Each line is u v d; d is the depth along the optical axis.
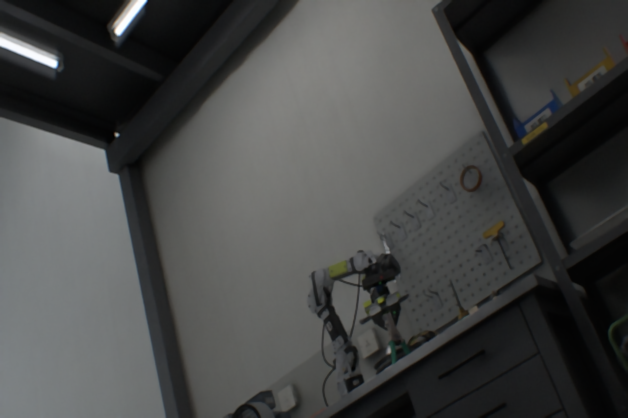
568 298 1.851
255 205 3.273
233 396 3.191
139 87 3.810
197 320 3.427
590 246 1.835
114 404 3.774
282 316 3.063
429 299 2.571
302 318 2.986
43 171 4.651
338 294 2.876
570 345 2.068
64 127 3.684
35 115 3.545
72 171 4.406
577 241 1.904
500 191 2.446
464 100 2.614
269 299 3.129
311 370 2.913
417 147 2.723
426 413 1.918
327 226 2.966
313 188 3.049
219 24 3.367
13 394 4.497
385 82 2.871
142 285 3.571
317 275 2.404
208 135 3.572
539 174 2.317
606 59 1.932
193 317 3.450
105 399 3.834
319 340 2.908
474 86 2.127
